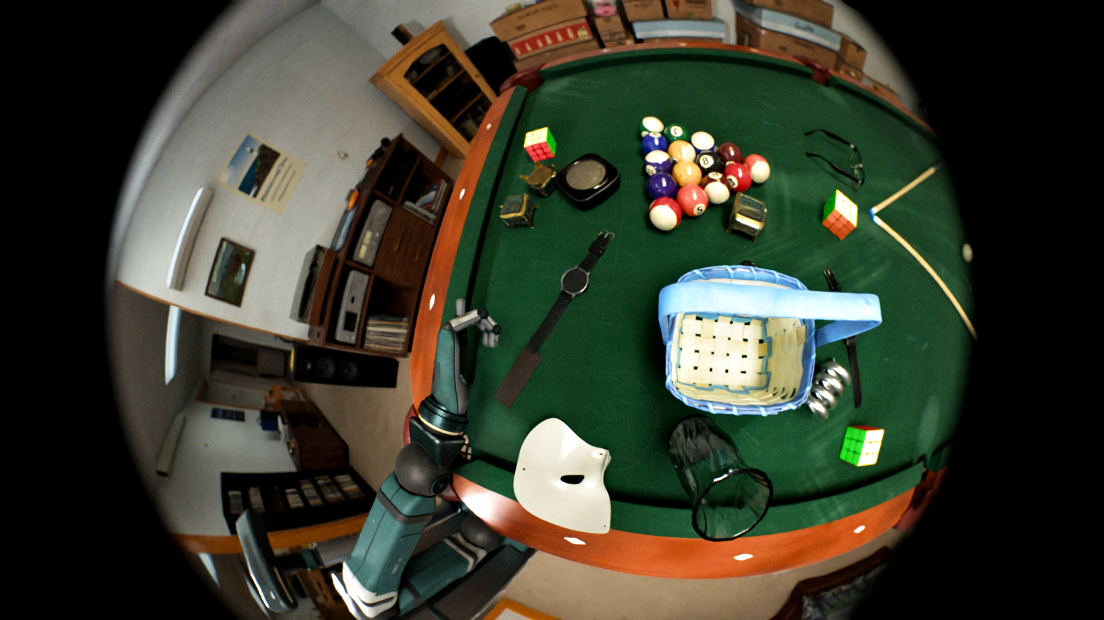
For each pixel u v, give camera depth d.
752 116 0.318
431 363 0.460
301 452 1.336
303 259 1.135
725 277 0.231
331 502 1.141
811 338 0.153
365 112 1.282
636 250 0.385
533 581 0.878
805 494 0.155
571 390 0.377
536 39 0.997
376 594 0.125
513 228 0.502
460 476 0.374
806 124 0.242
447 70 1.334
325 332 1.008
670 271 0.354
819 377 0.184
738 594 0.380
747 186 0.285
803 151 0.252
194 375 1.046
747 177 0.275
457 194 0.561
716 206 0.337
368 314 1.475
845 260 0.200
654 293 0.358
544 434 0.351
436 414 0.253
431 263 0.537
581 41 0.971
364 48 0.960
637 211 0.399
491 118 0.618
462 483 0.369
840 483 0.118
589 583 0.769
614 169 0.392
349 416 1.940
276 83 0.489
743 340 0.282
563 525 0.251
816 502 0.121
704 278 0.240
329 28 0.554
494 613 0.719
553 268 0.442
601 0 0.671
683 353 0.315
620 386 0.348
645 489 0.287
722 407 0.189
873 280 0.157
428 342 0.477
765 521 0.157
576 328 0.398
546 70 0.599
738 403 0.190
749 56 0.290
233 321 0.674
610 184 0.392
